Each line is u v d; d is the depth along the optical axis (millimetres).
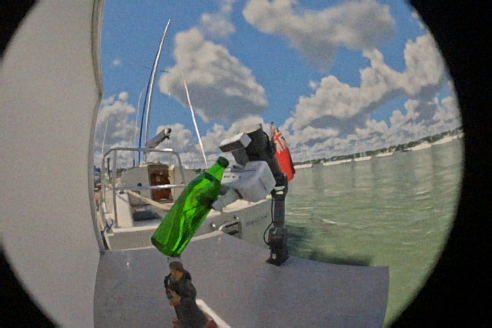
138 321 151
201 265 546
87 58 292
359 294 132
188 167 4865
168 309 242
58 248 129
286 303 247
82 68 284
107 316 112
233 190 249
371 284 134
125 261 476
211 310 260
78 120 374
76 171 379
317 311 163
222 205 245
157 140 3496
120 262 454
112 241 637
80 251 250
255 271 472
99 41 291
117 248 644
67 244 183
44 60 74
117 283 298
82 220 364
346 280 232
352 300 128
